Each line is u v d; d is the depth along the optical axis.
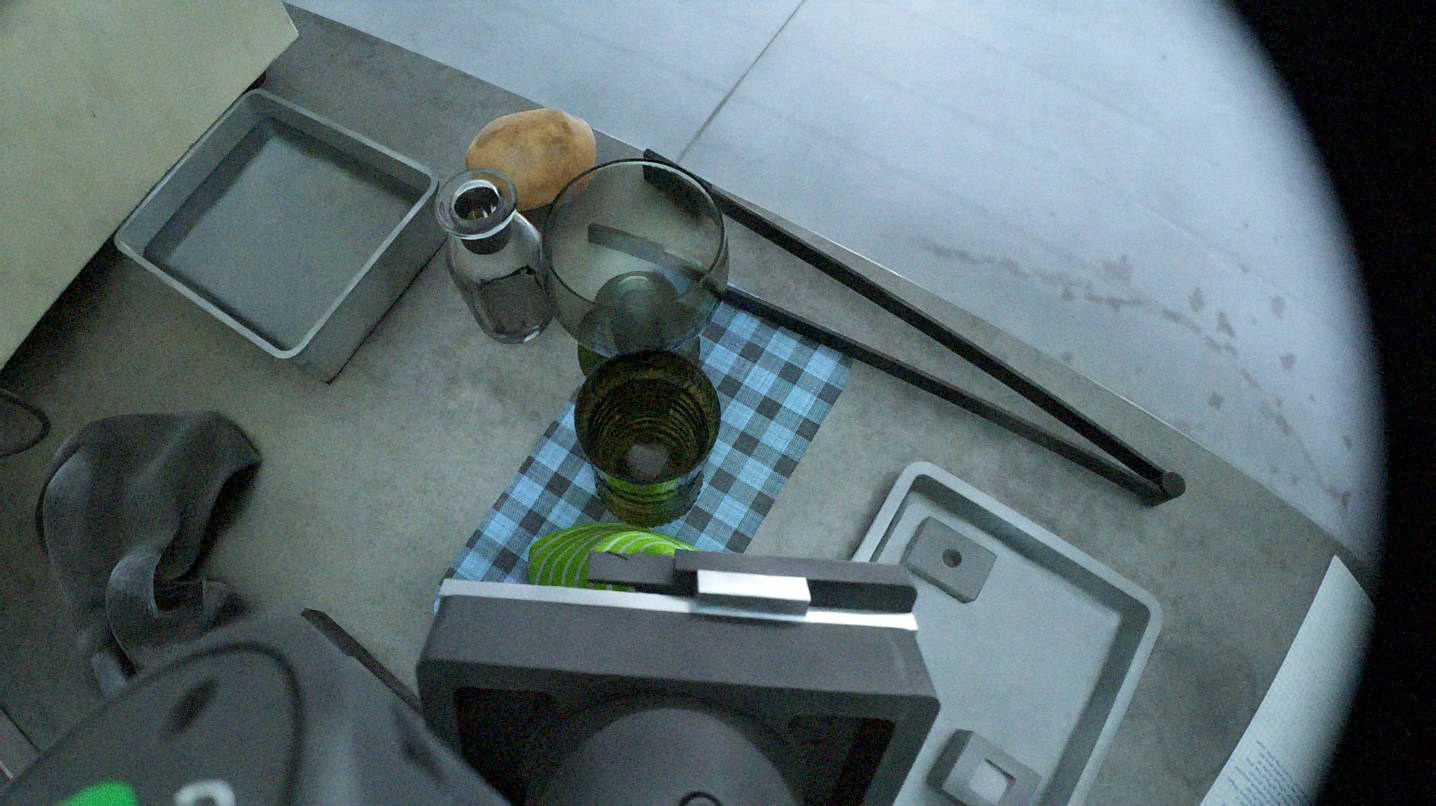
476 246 0.423
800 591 0.140
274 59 0.592
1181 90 1.550
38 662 0.476
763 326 0.503
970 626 0.428
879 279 0.510
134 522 0.489
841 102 1.600
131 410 0.532
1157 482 0.427
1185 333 1.356
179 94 0.533
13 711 0.467
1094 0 1.659
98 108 0.481
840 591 0.144
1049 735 0.404
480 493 0.486
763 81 1.636
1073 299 1.400
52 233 0.502
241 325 0.469
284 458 0.507
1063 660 0.416
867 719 0.144
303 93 0.618
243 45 0.557
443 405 0.509
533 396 0.505
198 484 0.492
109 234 0.548
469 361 0.518
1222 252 1.406
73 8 0.420
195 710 0.055
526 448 0.493
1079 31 1.626
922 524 0.441
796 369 0.491
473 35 1.766
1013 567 0.436
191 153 0.524
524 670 0.127
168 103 0.529
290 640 0.052
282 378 0.528
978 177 1.508
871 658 0.131
